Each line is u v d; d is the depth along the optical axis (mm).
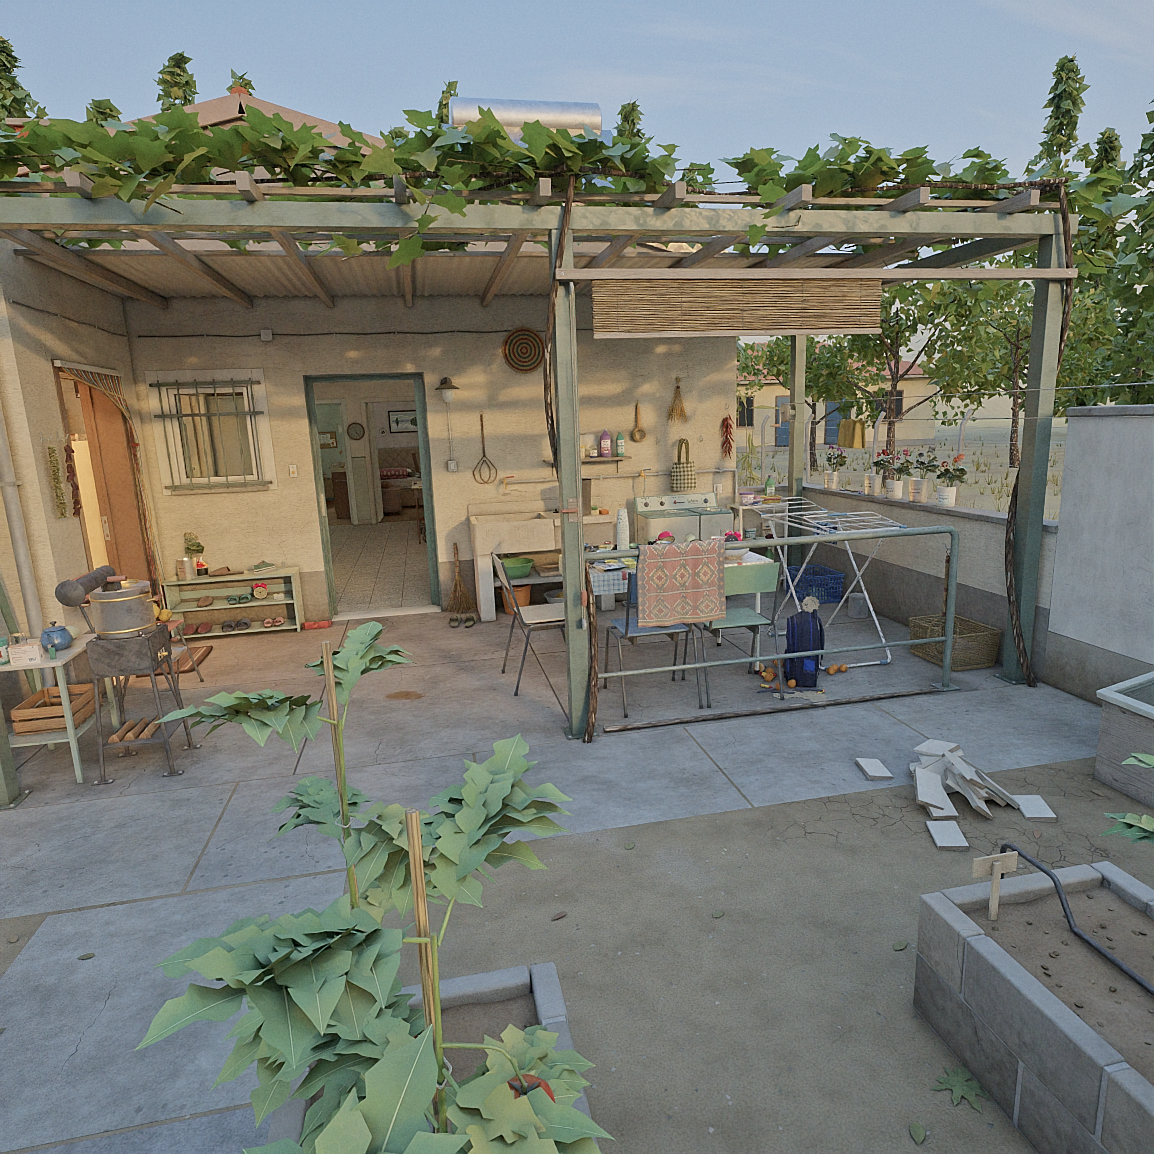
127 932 2524
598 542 6354
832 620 5922
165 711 4536
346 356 6134
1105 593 3984
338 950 610
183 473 6074
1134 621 3832
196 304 5839
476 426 6456
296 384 6098
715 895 2598
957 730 3832
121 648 3550
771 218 3626
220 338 5919
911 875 2665
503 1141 647
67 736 3617
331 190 3348
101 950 2440
